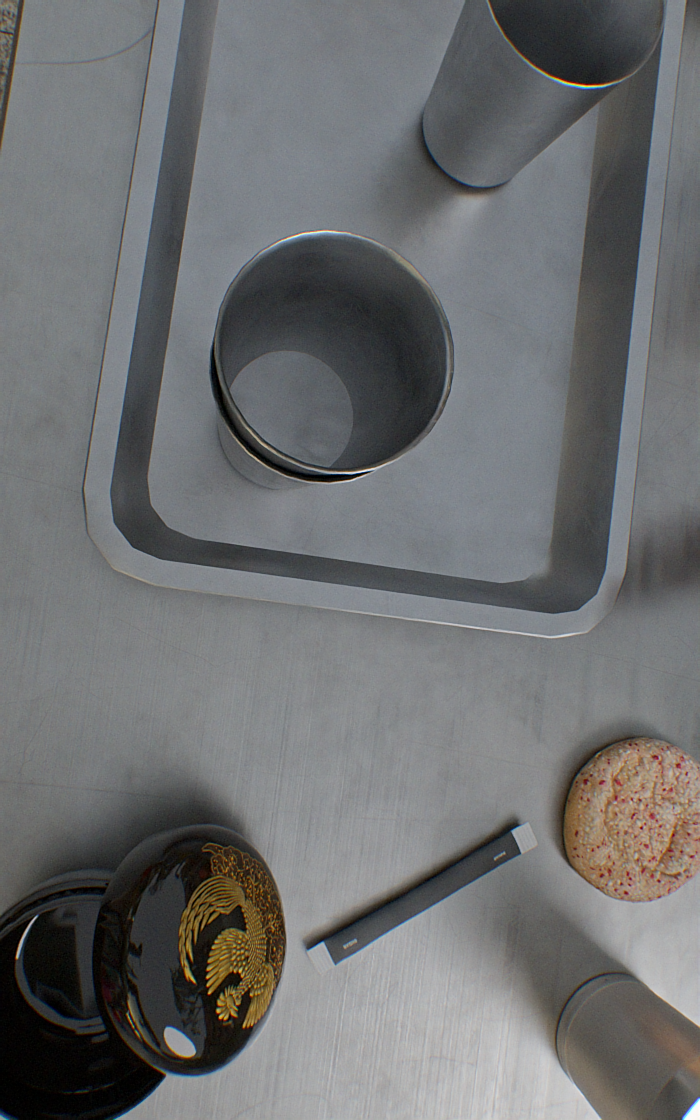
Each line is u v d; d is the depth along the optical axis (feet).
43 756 0.989
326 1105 1.054
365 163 1.103
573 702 1.152
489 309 1.138
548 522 1.148
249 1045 0.873
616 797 1.129
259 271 0.720
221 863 0.901
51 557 0.999
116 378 0.928
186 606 1.034
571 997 1.138
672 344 1.207
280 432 0.969
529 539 1.141
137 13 1.043
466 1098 1.098
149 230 0.942
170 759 1.024
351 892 1.071
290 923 1.051
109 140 1.030
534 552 1.142
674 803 1.143
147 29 1.045
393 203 1.111
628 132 1.142
